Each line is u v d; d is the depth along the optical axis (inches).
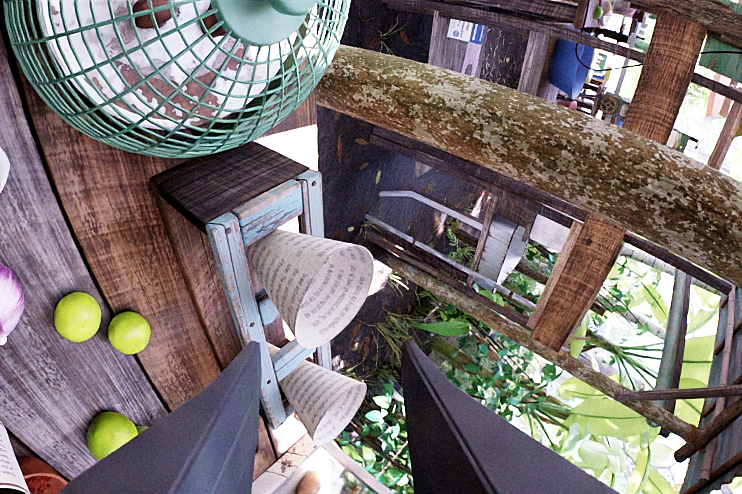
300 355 15.85
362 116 16.79
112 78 8.94
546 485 2.16
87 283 11.17
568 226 57.71
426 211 114.24
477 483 2.33
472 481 2.41
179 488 2.07
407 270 85.07
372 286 108.05
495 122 12.78
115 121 7.61
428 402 3.45
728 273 9.52
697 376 108.80
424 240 122.61
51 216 9.41
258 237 10.98
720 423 49.26
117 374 13.52
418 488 3.67
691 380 105.80
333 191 75.55
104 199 10.60
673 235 10.25
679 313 84.78
